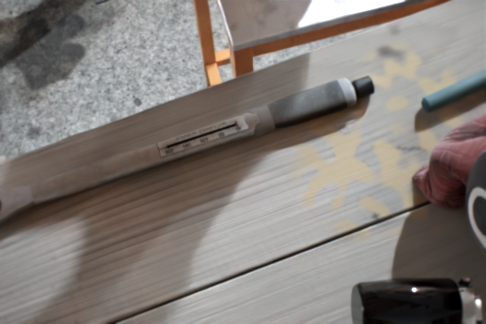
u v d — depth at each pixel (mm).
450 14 975
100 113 1931
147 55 1983
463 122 922
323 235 881
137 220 898
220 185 908
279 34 1075
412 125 924
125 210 903
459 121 923
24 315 865
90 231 896
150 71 1967
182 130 936
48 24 2031
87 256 885
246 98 947
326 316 848
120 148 931
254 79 955
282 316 851
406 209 888
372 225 892
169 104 949
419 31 968
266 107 920
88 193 913
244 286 865
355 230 884
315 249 876
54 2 2054
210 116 940
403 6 1094
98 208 905
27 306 868
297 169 911
